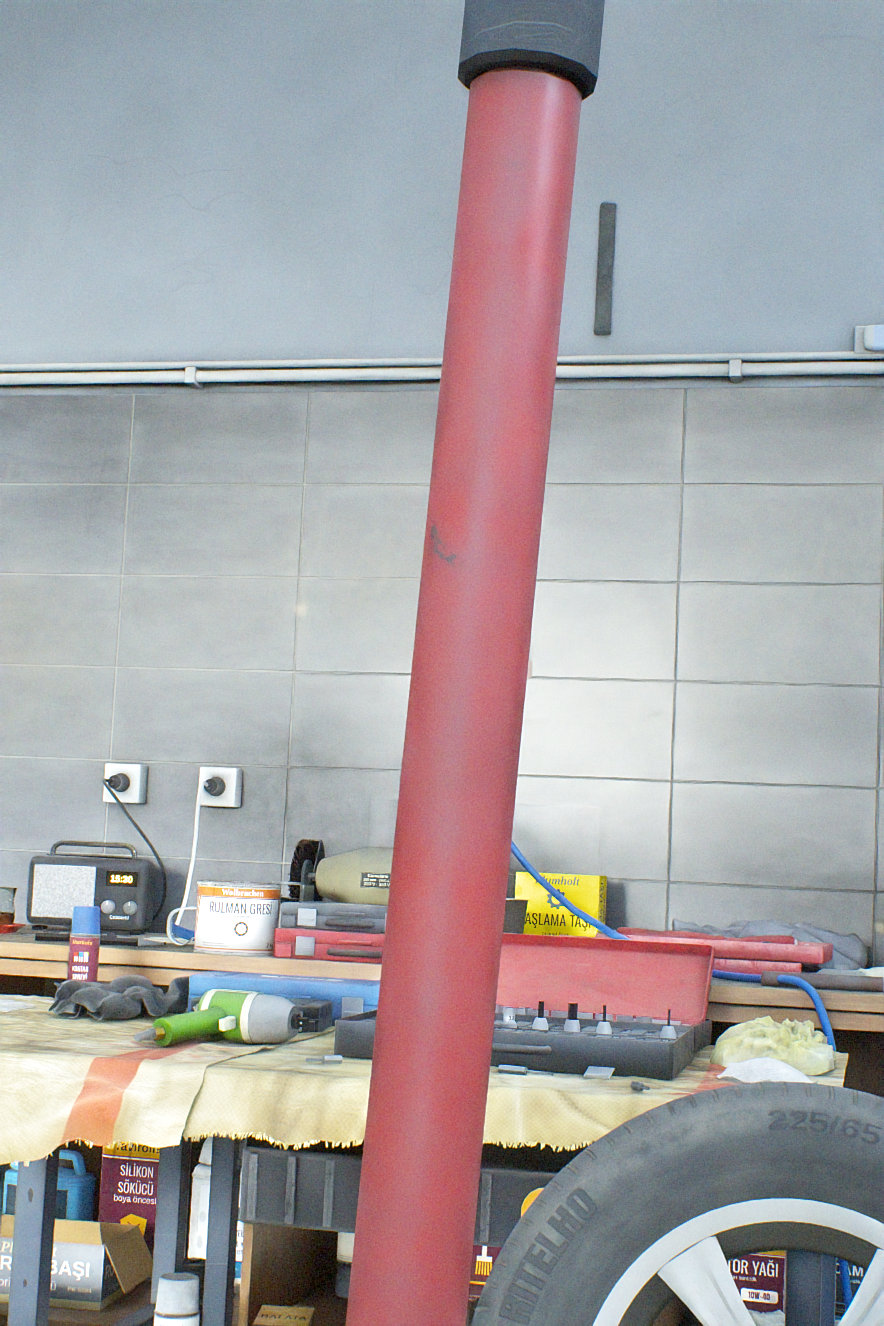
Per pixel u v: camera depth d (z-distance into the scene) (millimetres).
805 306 4006
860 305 3980
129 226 4385
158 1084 2375
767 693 3922
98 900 3986
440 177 4225
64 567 4314
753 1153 2014
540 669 4037
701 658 3961
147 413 4310
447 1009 446
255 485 4231
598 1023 2693
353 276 4245
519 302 461
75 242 4412
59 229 4425
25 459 4366
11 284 4438
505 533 457
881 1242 1975
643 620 3998
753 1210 2008
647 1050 2496
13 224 4454
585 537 4046
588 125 4159
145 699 4234
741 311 4036
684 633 3975
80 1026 2813
